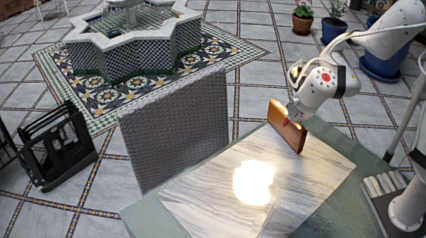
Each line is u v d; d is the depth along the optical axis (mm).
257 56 2984
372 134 2116
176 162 1218
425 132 509
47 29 3859
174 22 2690
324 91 695
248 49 3097
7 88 2727
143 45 2566
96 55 2637
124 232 1579
